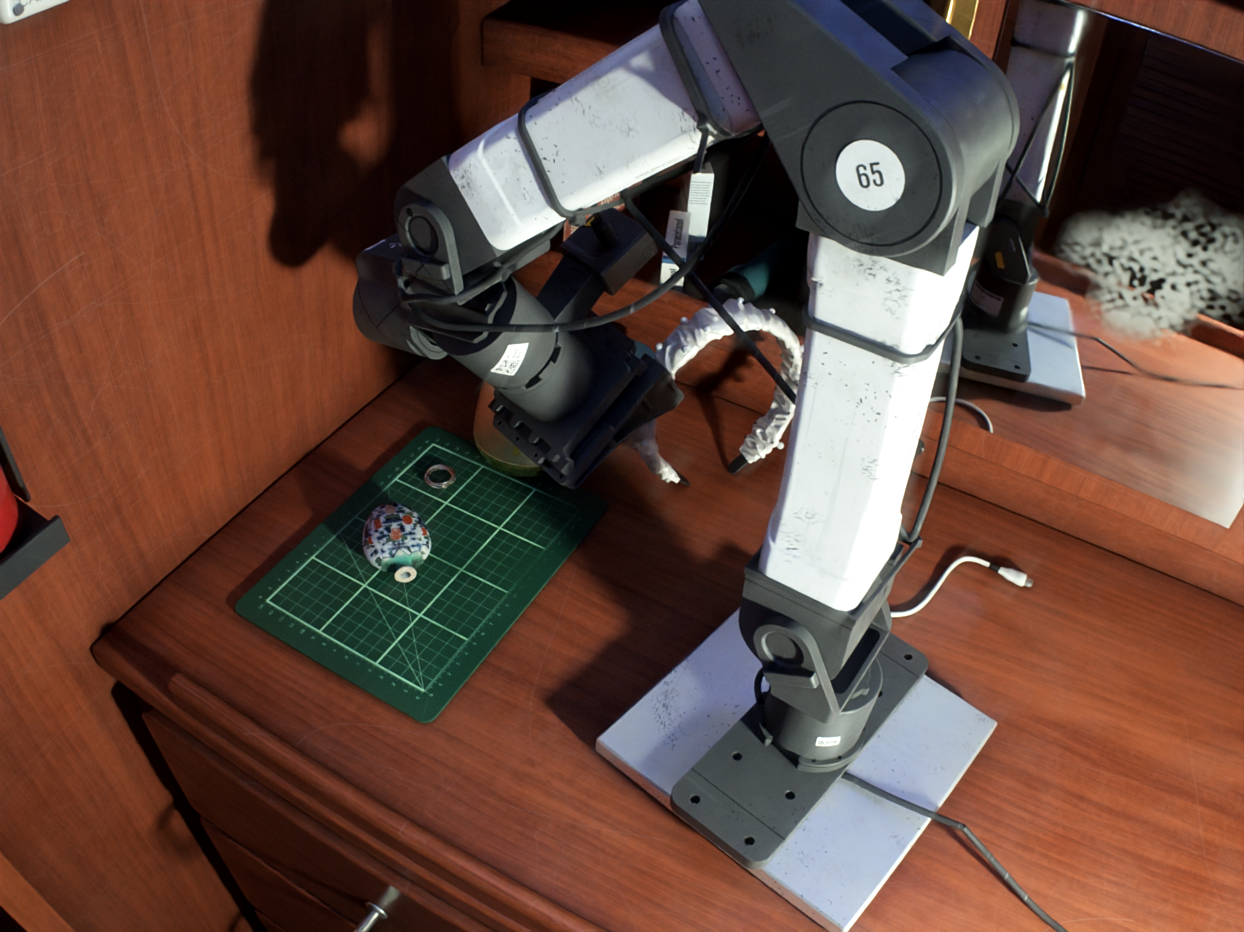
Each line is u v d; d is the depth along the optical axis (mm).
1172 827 571
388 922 621
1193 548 723
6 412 498
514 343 540
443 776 578
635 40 393
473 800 568
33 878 629
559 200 448
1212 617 713
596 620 679
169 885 801
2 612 540
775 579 491
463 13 740
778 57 325
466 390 859
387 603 672
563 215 451
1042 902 533
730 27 329
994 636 689
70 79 453
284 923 826
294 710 603
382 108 703
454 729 604
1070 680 662
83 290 520
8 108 425
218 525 714
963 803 585
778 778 563
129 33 475
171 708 596
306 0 586
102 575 616
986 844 563
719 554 734
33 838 619
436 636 654
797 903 522
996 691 652
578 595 694
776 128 341
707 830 537
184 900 831
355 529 722
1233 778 599
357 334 788
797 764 566
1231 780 598
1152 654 682
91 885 696
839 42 309
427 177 478
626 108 399
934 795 569
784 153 345
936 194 320
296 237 676
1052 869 550
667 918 521
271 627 647
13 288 473
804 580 479
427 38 714
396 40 683
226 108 566
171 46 506
